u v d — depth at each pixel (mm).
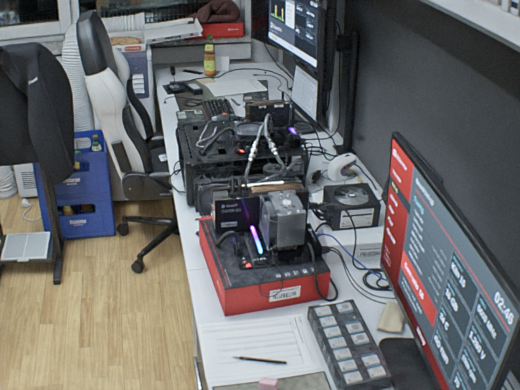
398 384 1284
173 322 2594
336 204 1772
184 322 2594
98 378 2257
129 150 2668
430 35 1712
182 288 2824
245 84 3277
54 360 2342
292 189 1744
